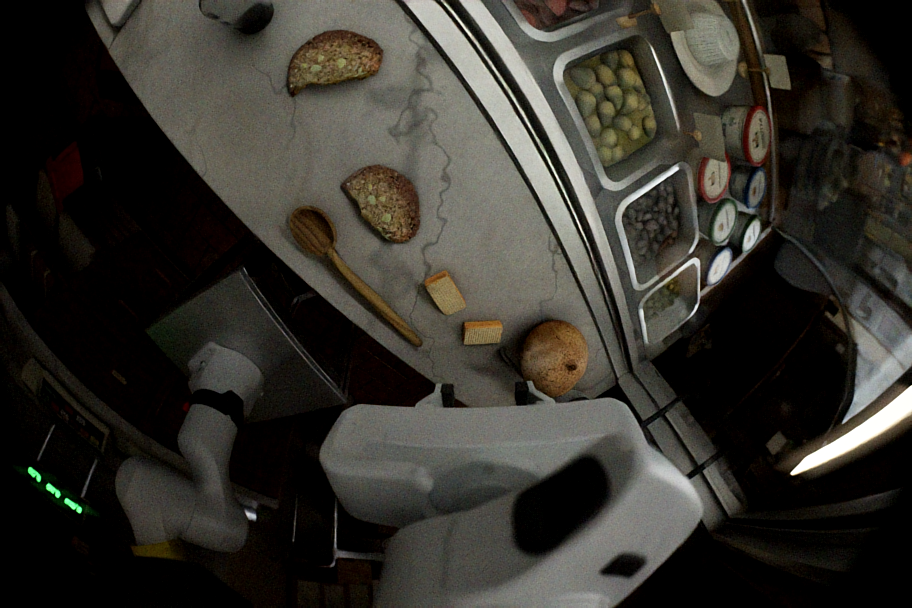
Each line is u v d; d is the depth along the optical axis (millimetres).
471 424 160
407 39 171
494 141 239
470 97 212
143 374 538
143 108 506
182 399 651
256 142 190
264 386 522
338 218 252
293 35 144
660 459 55
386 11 151
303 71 159
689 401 1662
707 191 334
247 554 727
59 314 252
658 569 1118
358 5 142
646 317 511
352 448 136
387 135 219
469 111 219
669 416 390
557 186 273
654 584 1007
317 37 147
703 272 458
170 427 548
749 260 1820
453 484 119
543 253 319
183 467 508
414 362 380
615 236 366
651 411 433
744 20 171
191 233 916
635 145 291
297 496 1191
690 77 256
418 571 57
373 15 151
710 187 331
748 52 216
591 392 532
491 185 264
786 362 1435
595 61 225
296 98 179
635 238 373
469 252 302
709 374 1961
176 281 841
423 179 249
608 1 177
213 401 354
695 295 446
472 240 294
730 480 1196
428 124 220
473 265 312
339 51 157
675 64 258
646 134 279
